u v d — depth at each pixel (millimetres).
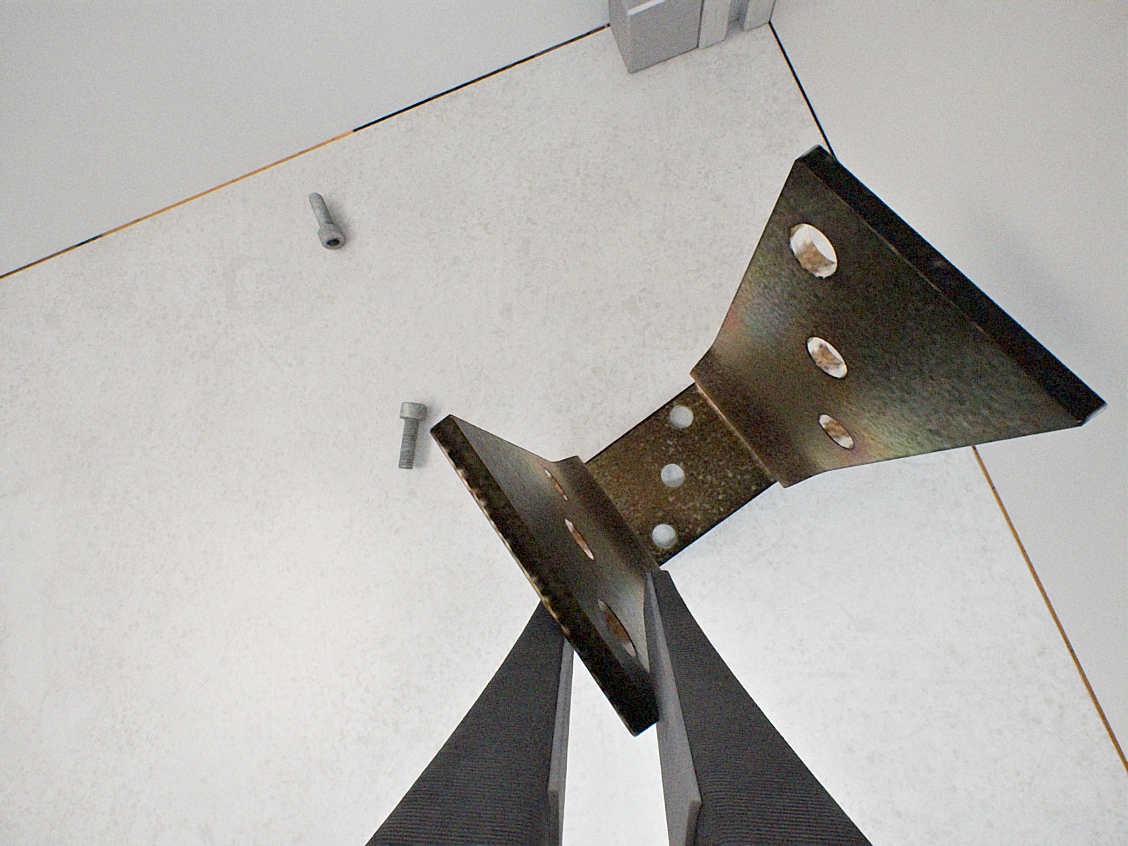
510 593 237
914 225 207
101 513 281
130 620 267
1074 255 147
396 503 253
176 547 269
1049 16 133
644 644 104
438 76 278
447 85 285
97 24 211
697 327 243
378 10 238
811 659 212
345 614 248
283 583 256
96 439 289
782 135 252
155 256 304
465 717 61
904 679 205
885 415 111
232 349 284
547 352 253
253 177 302
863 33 200
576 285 257
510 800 50
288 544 259
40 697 268
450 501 249
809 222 91
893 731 203
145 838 246
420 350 265
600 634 76
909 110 190
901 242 78
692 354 241
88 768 257
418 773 230
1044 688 197
